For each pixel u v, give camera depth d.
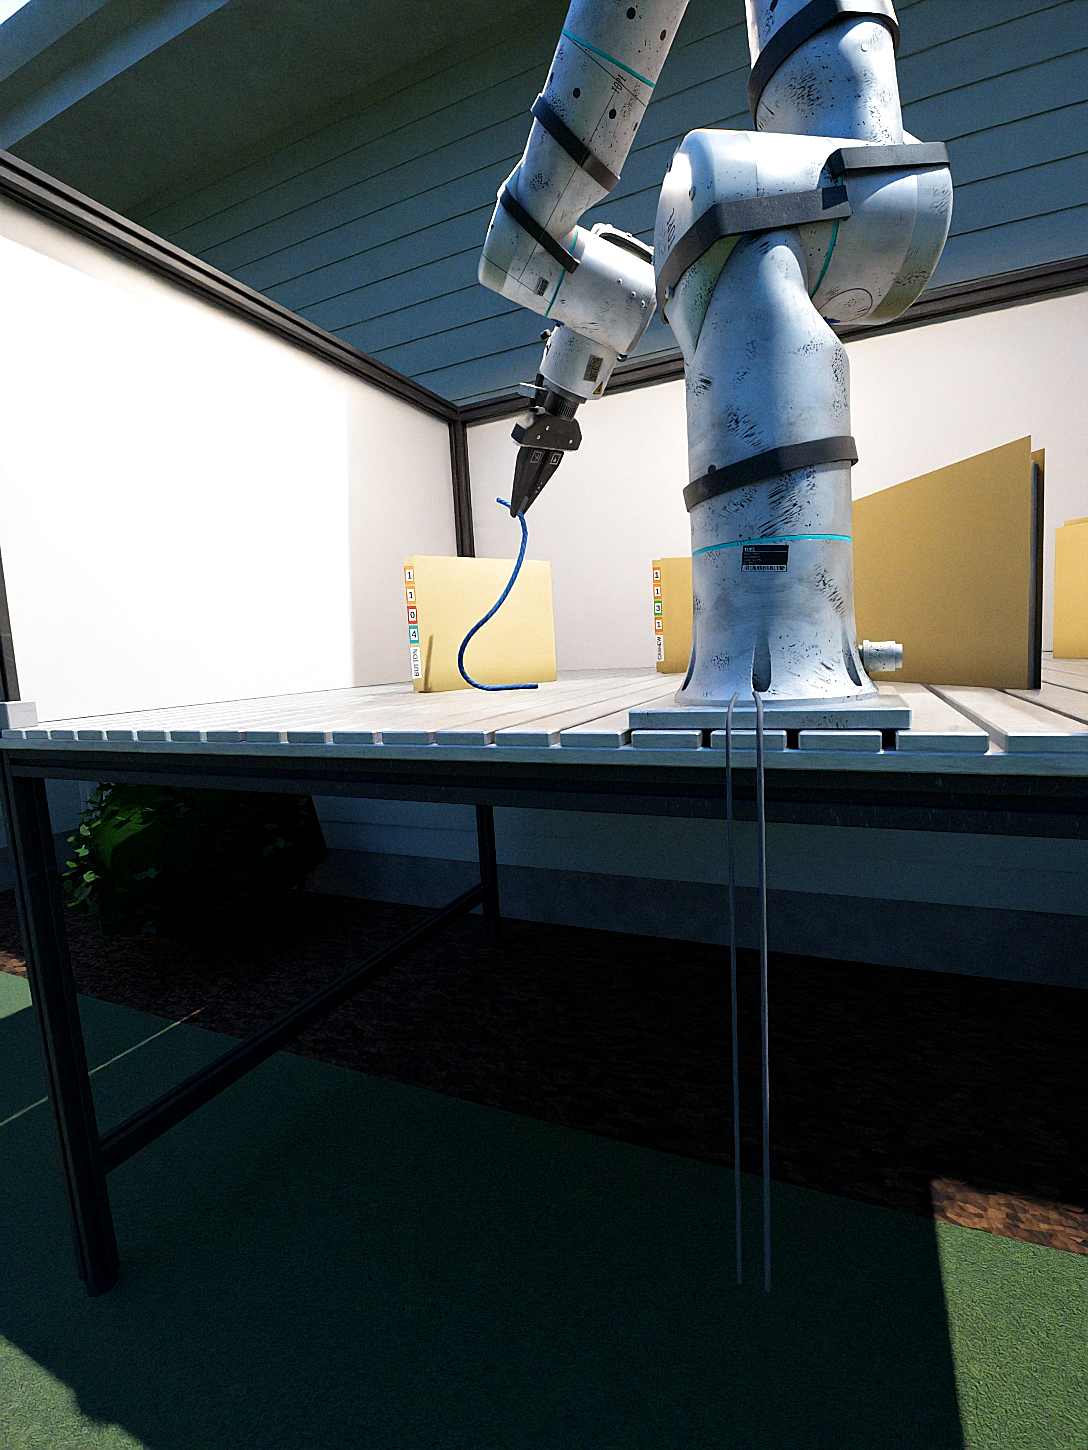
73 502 0.990
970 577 0.677
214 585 1.215
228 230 2.442
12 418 0.914
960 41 1.506
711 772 0.468
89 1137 0.955
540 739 0.512
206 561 1.200
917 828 0.416
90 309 1.010
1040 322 1.351
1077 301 1.320
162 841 1.834
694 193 0.442
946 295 1.382
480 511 1.965
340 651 1.518
